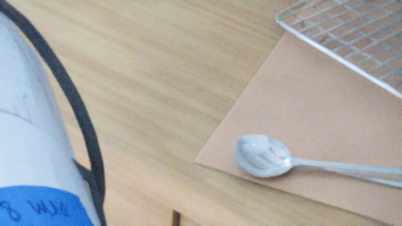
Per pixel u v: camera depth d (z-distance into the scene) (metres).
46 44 0.358
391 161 0.690
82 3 0.854
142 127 0.709
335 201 0.650
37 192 0.271
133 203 0.728
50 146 0.302
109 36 0.811
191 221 0.702
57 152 0.303
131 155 0.681
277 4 0.872
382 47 0.818
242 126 0.714
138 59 0.784
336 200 0.651
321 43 0.782
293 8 0.835
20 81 0.324
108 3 0.856
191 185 0.658
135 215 0.733
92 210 0.300
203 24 0.836
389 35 0.799
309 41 0.788
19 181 0.271
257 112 0.730
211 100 0.742
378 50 0.813
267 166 0.669
